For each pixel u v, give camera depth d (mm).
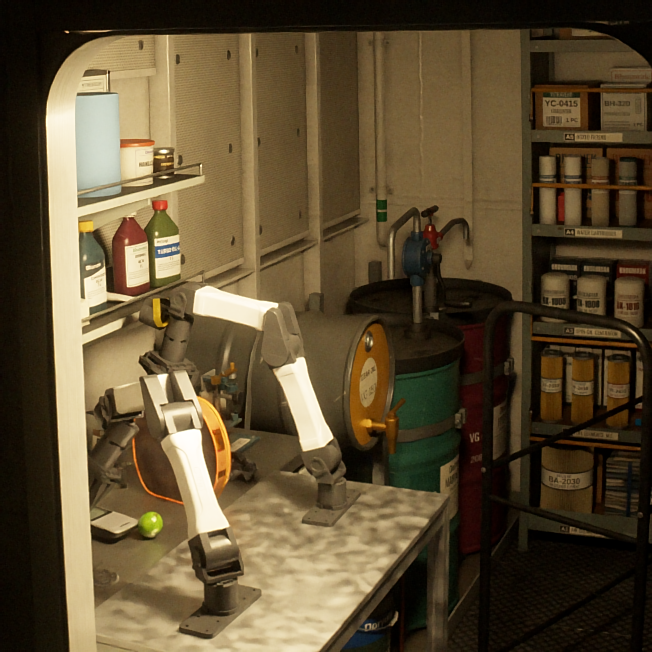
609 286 4405
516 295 4744
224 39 3957
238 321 2668
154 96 3575
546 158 4297
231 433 3160
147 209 3512
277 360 2605
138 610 2140
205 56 3840
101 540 2512
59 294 1820
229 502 2715
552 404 4313
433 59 4879
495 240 4779
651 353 2767
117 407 2446
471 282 4751
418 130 4915
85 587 1859
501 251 4768
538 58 4470
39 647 1828
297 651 1975
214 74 3893
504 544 4287
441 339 4029
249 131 4049
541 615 3801
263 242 4200
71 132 1856
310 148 4548
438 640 2633
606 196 4212
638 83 4195
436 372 3740
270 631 2050
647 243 4505
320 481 2571
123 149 3009
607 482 4256
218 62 3918
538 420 4350
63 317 1827
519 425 4746
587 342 4179
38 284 1801
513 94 4732
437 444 3756
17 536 1848
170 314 2749
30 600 1842
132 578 2325
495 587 4031
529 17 1458
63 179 1835
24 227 1809
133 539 2516
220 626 2055
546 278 4314
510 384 4760
